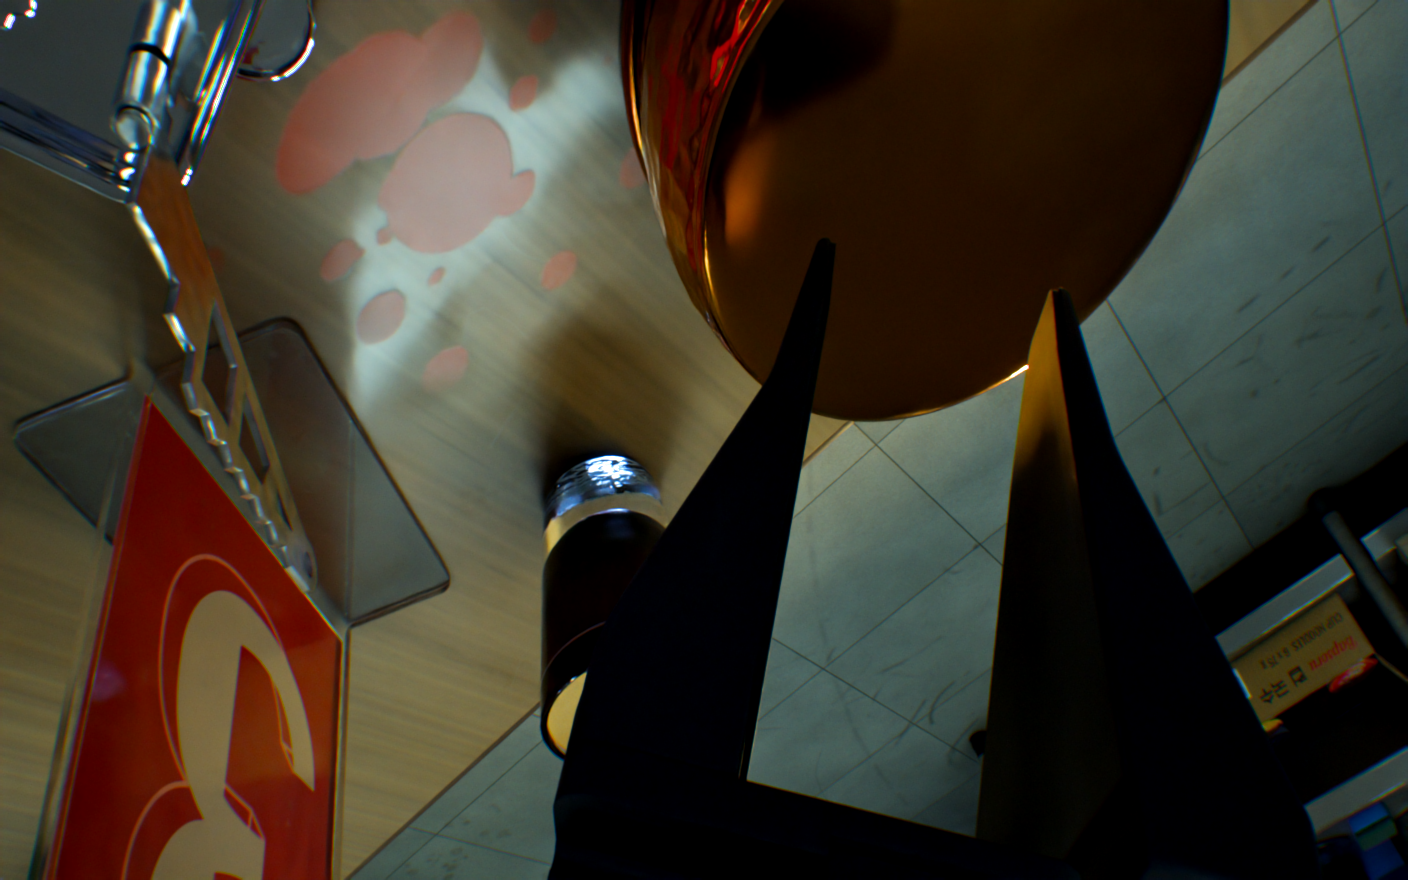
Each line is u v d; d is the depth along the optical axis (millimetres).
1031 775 140
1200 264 1504
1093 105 186
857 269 197
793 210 184
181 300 132
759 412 135
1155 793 108
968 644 2083
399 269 231
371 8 192
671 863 110
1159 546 128
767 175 177
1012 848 103
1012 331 220
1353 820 1829
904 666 2074
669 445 293
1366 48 1313
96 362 227
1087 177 197
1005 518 1813
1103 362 1596
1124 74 183
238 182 208
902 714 2213
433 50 200
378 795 375
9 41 130
